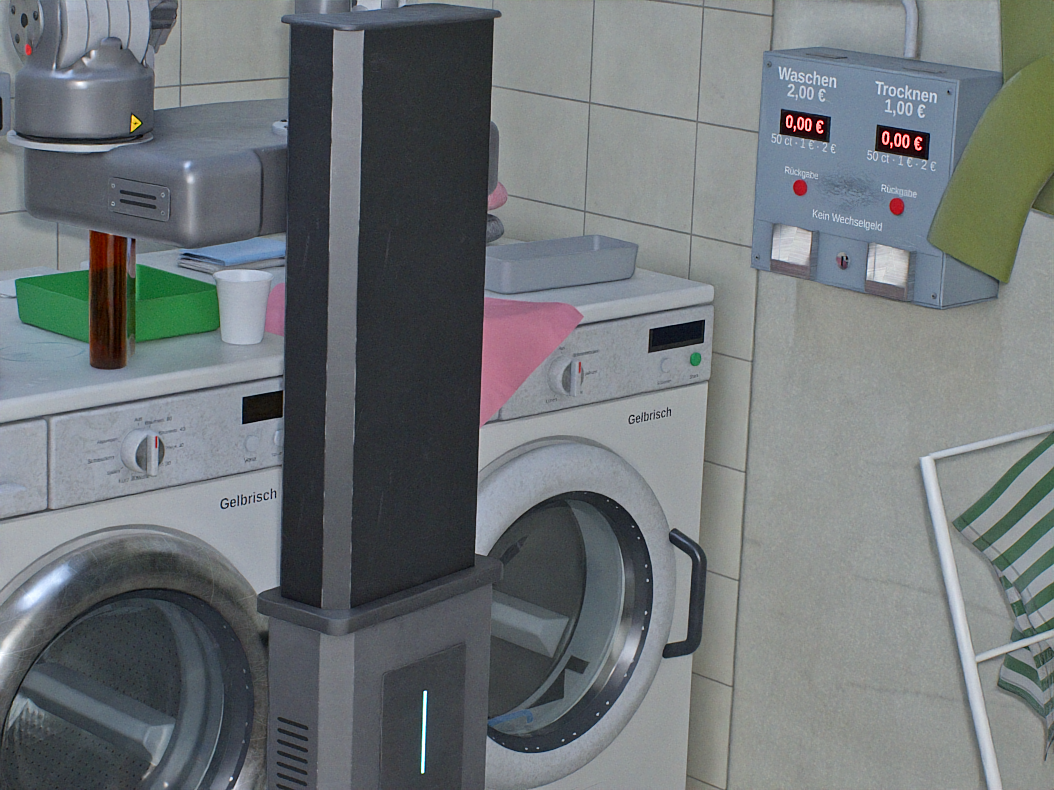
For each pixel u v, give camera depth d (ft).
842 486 11.278
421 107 7.869
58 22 7.631
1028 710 10.732
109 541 9.403
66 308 9.959
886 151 10.397
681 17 11.543
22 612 9.150
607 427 11.180
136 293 10.590
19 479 9.156
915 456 10.971
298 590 8.053
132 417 9.437
